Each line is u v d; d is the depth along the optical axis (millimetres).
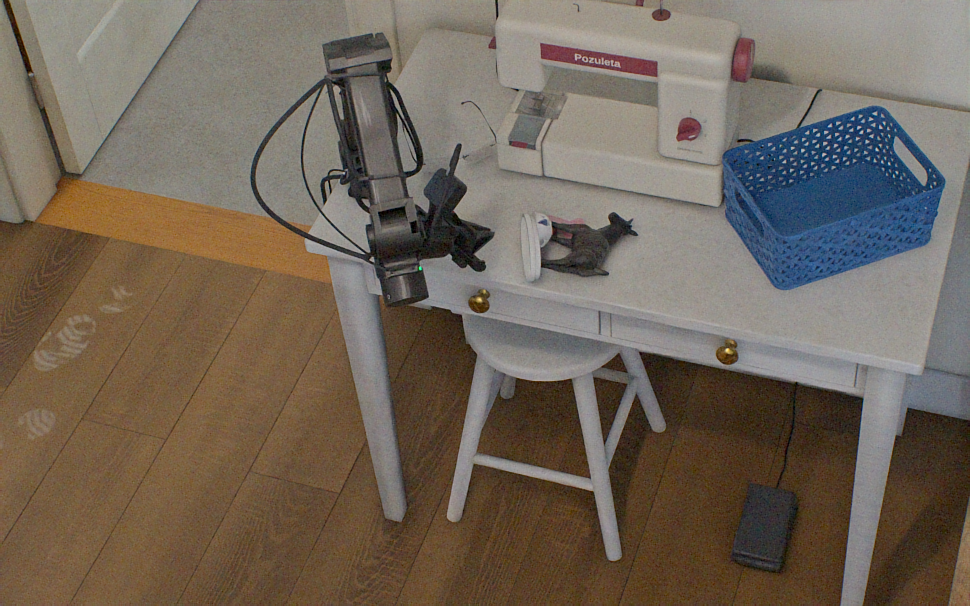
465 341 3431
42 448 3319
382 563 3072
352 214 2630
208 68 4109
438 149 2720
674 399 3286
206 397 3379
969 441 3163
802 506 3089
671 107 2467
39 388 3429
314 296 3550
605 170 2590
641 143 2576
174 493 3218
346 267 2643
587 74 2822
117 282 3623
